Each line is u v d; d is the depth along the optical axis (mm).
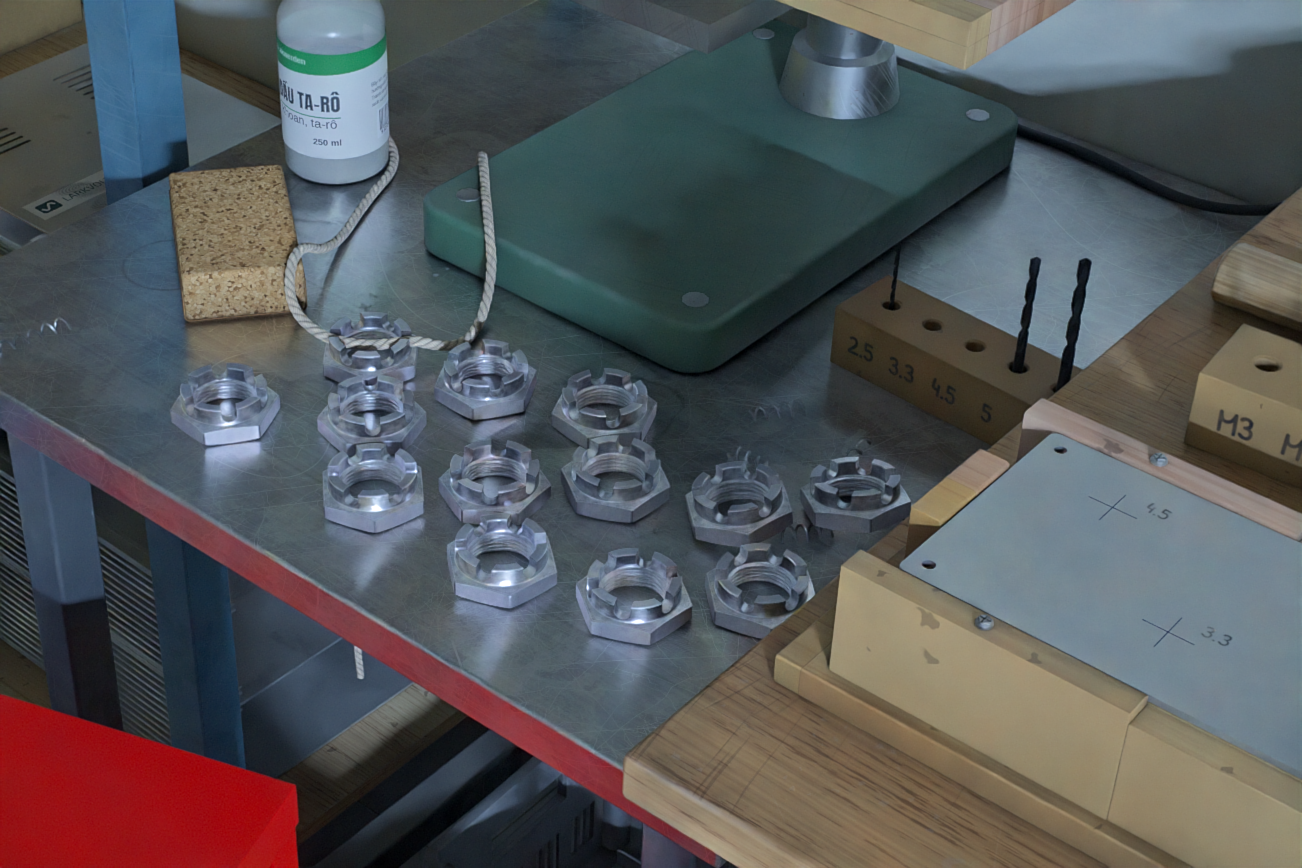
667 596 970
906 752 731
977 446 1094
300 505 1037
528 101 1367
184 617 1501
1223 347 874
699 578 1005
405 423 1071
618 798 917
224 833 1045
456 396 1096
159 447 1069
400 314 1170
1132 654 693
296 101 1247
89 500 1232
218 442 1071
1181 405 901
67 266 1196
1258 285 940
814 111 1302
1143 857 684
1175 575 725
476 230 1185
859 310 1127
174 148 1310
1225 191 1314
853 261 1210
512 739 948
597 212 1203
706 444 1087
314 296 1181
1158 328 946
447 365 1102
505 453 1053
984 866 694
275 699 1826
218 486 1046
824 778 722
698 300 1134
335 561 1005
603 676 950
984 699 706
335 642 1737
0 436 2101
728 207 1213
